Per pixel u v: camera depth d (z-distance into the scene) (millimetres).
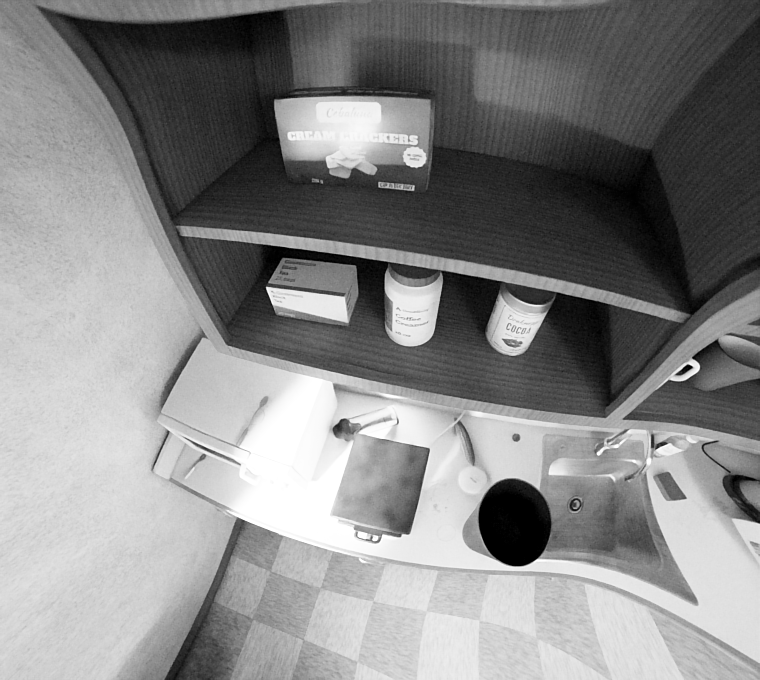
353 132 361
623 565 765
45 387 560
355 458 796
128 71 256
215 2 161
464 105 448
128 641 895
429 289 463
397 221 370
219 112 419
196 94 356
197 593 1189
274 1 155
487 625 1237
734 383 416
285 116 357
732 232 246
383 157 381
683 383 467
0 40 456
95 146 575
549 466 1039
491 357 536
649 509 859
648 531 825
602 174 453
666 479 895
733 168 258
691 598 731
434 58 397
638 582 743
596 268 322
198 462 1055
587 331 563
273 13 373
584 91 359
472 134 483
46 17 197
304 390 976
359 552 883
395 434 1159
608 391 479
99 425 711
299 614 1293
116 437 777
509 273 322
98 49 233
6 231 470
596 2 125
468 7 322
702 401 440
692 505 864
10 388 509
